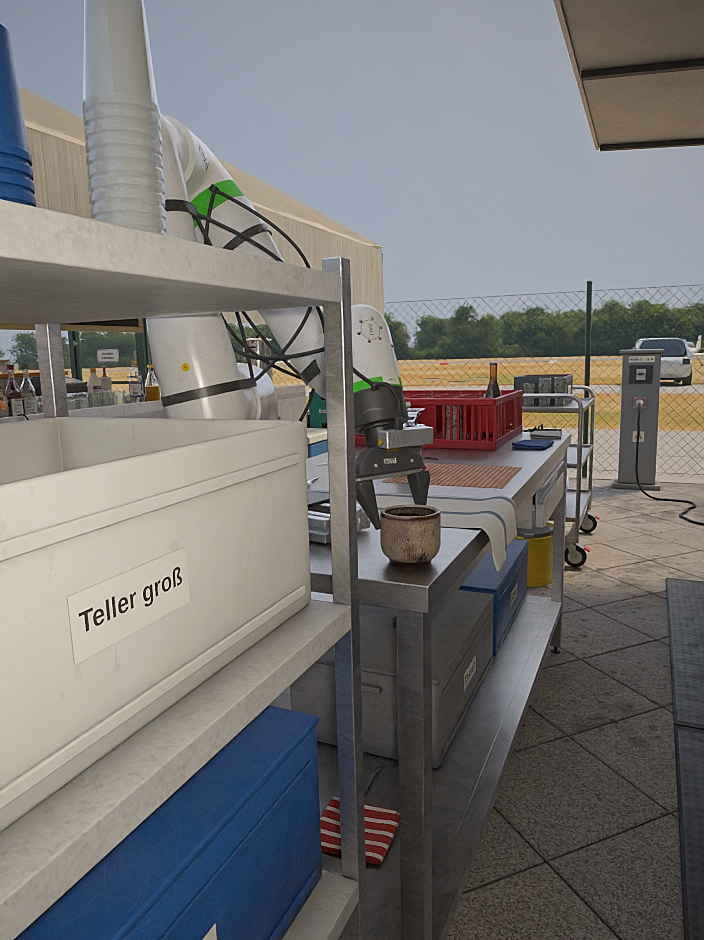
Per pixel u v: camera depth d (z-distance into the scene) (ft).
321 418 21.573
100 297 1.910
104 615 1.590
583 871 4.965
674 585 10.882
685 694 7.441
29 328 9.684
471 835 4.397
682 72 9.412
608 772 6.141
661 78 9.670
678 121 11.492
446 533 3.814
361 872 2.816
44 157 9.378
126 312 2.524
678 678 7.810
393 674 5.129
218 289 1.799
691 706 7.185
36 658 1.414
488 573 7.371
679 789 5.828
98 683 1.583
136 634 1.697
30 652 1.399
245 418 3.389
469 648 5.835
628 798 5.769
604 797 5.796
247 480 2.142
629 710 7.196
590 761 6.319
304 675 5.480
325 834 4.406
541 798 5.817
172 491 1.790
